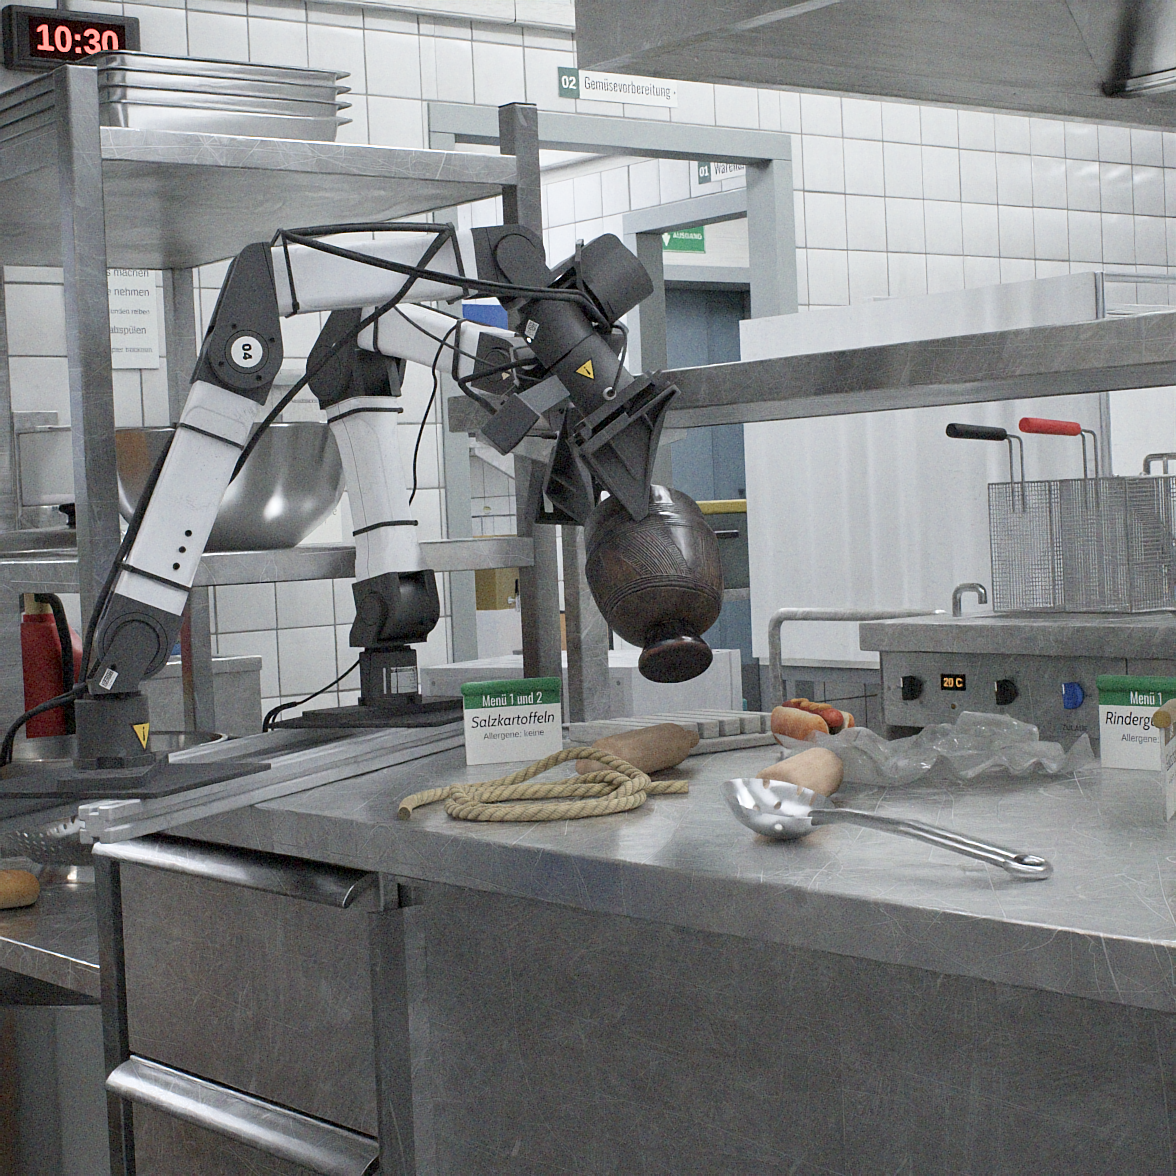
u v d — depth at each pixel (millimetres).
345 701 5263
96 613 1967
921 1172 1425
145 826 1846
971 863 1522
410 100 5373
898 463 5343
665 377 2238
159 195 2601
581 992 1728
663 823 1785
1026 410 5024
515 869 1706
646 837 1712
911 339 5276
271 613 5145
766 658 5769
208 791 1944
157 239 2991
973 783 1947
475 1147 1853
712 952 1604
